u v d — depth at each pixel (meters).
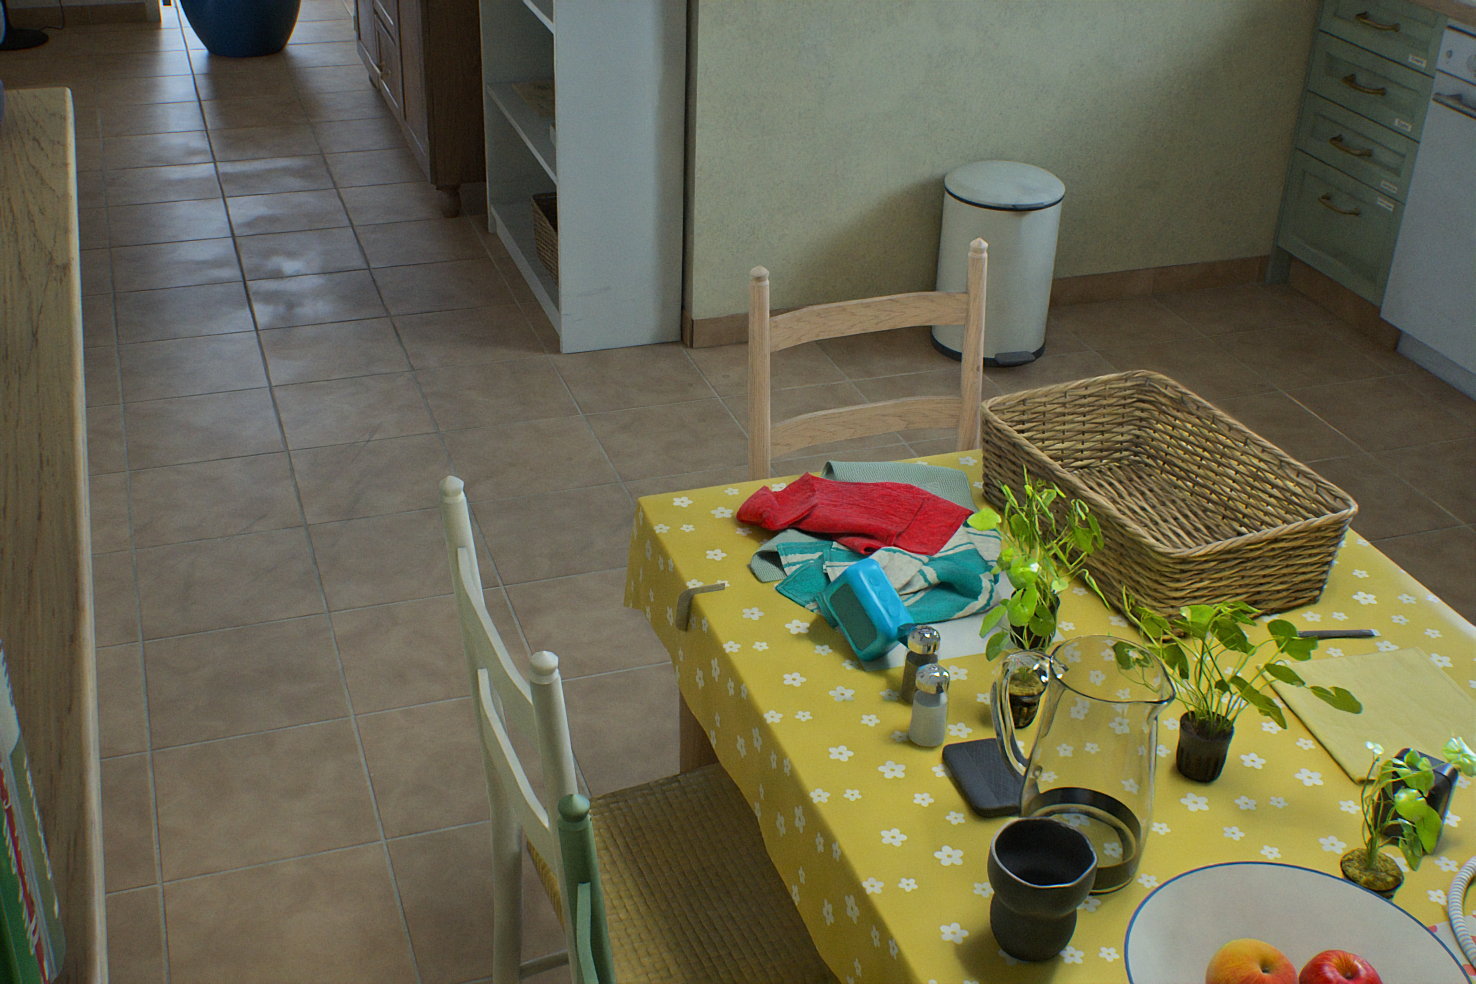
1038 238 4.127
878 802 1.644
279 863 2.635
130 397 3.986
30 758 0.614
